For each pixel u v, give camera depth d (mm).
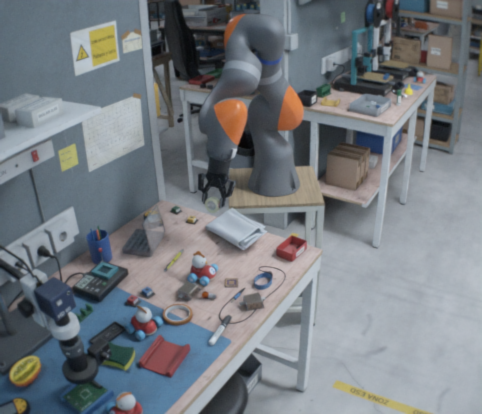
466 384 2023
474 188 3703
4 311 1292
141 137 1886
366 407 1987
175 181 3975
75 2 1426
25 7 1269
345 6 3321
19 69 1324
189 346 1319
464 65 4180
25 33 1301
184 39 4492
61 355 1302
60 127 1176
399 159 3509
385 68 3498
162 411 1137
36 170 1486
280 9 2583
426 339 2321
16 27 1266
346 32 3442
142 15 1700
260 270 1626
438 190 3693
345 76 3261
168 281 1607
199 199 3698
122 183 1860
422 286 2694
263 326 1455
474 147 4438
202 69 5126
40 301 998
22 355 1268
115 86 1695
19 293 1459
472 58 8122
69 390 1162
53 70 1438
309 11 2848
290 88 1976
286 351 2330
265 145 2109
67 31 1437
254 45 1744
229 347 1337
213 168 1672
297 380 2069
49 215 1578
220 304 1500
